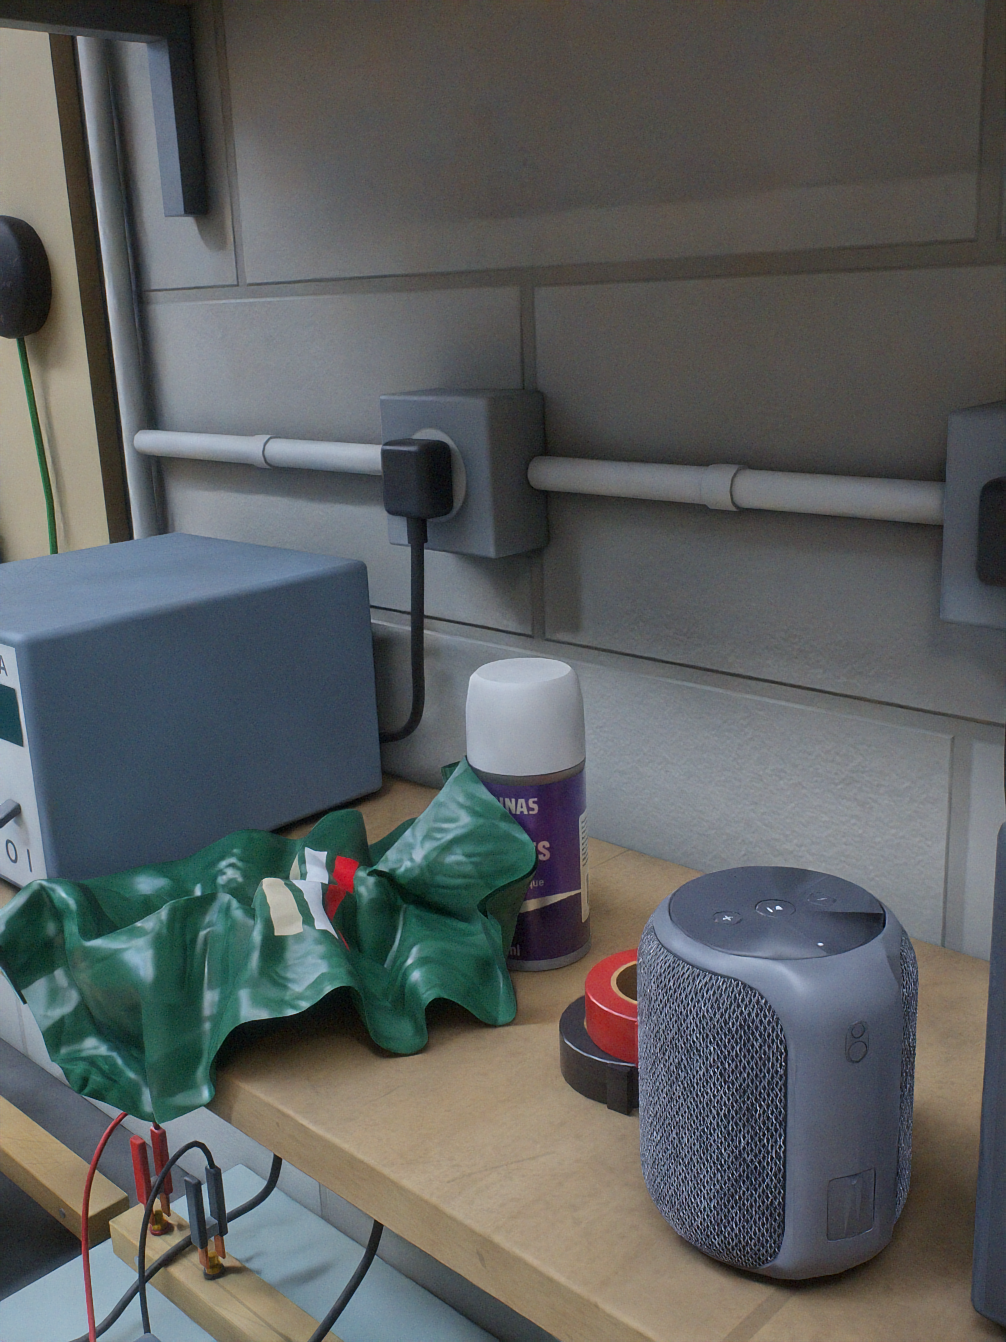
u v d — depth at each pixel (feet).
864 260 1.891
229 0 2.706
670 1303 1.347
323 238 2.667
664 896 2.243
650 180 2.108
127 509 3.402
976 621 1.732
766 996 1.263
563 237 2.251
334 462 2.690
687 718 2.292
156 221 3.045
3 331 3.350
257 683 2.454
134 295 3.171
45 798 2.186
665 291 2.134
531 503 2.366
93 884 2.215
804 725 2.131
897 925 1.355
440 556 2.633
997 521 1.601
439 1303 3.165
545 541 2.407
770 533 2.097
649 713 2.349
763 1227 1.321
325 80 2.565
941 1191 1.493
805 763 2.145
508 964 2.018
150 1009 1.797
